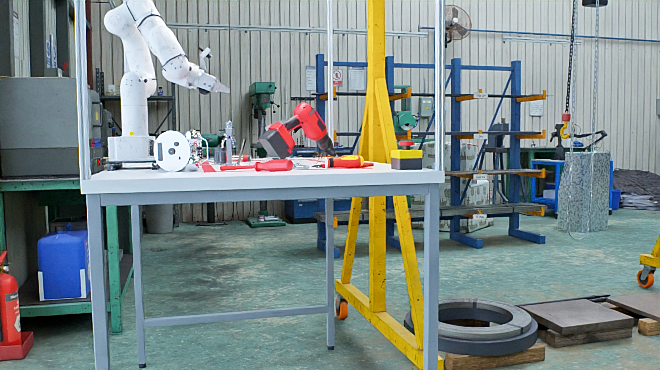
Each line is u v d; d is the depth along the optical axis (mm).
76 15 1288
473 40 7813
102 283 1355
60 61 5066
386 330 2412
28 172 2813
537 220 6810
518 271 4249
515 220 5720
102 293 1356
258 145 6492
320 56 5094
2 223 2791
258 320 3174
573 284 3845
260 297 3638
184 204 6991
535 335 2565
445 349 2480
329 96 2644
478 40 7835
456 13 7471
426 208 1564
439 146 1531
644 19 8539
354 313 3287
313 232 6136
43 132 2817
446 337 2498
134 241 2458
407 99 7255
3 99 2759
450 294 3657
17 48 3766
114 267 2928
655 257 3617
